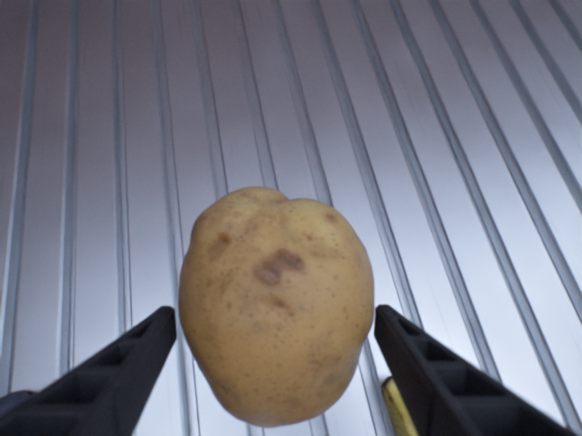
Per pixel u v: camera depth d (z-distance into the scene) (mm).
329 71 340
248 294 111
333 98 328
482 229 282
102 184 297
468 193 294
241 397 114
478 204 299
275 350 109
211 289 115
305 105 327
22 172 310
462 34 356
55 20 365
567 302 261
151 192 294
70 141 319
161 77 353
